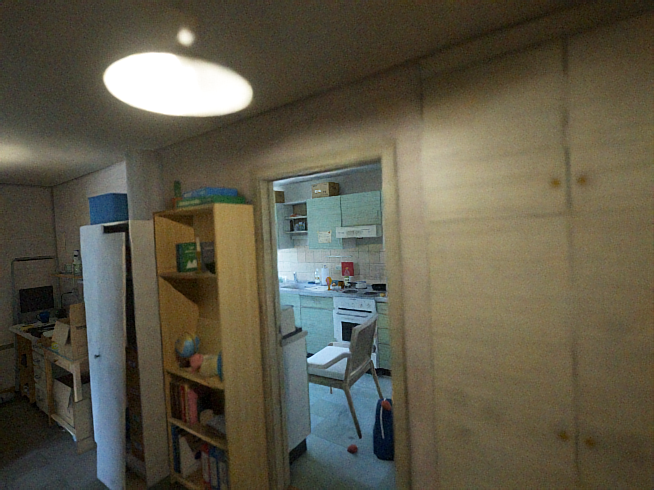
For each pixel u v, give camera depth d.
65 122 2.011
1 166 3.024
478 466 1.398
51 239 4.154
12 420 3.199
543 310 1.236
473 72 1.330
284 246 4.931
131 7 1.048
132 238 2.193
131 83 0.884
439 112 1.414
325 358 2.954
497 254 1.314
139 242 2.228
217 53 1.338
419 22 1.203
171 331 2.293
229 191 2.041
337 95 1.698
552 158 1.195
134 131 2.244
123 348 2.161
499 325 1.324
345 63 1.473
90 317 2.594
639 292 1.081
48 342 2.991
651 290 1.064
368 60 1.457
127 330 2.884
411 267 1.519
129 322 2.899
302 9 1.100
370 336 3.065
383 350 3.673
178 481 2.276
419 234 1.490
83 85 1.551
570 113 1.159
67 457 2.602
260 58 1.393
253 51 1.337
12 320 3.842
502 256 1.305
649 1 1.032
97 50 1.274
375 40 1.304
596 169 1.127
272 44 1.295
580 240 1.162
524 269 1.264
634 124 1.067
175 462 2.260
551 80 1.185
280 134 1.935
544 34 1.190
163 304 2.252
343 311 3.884
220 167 2.263
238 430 1.943
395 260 1.550
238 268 1.974
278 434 2.125
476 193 1.347
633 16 1.055
